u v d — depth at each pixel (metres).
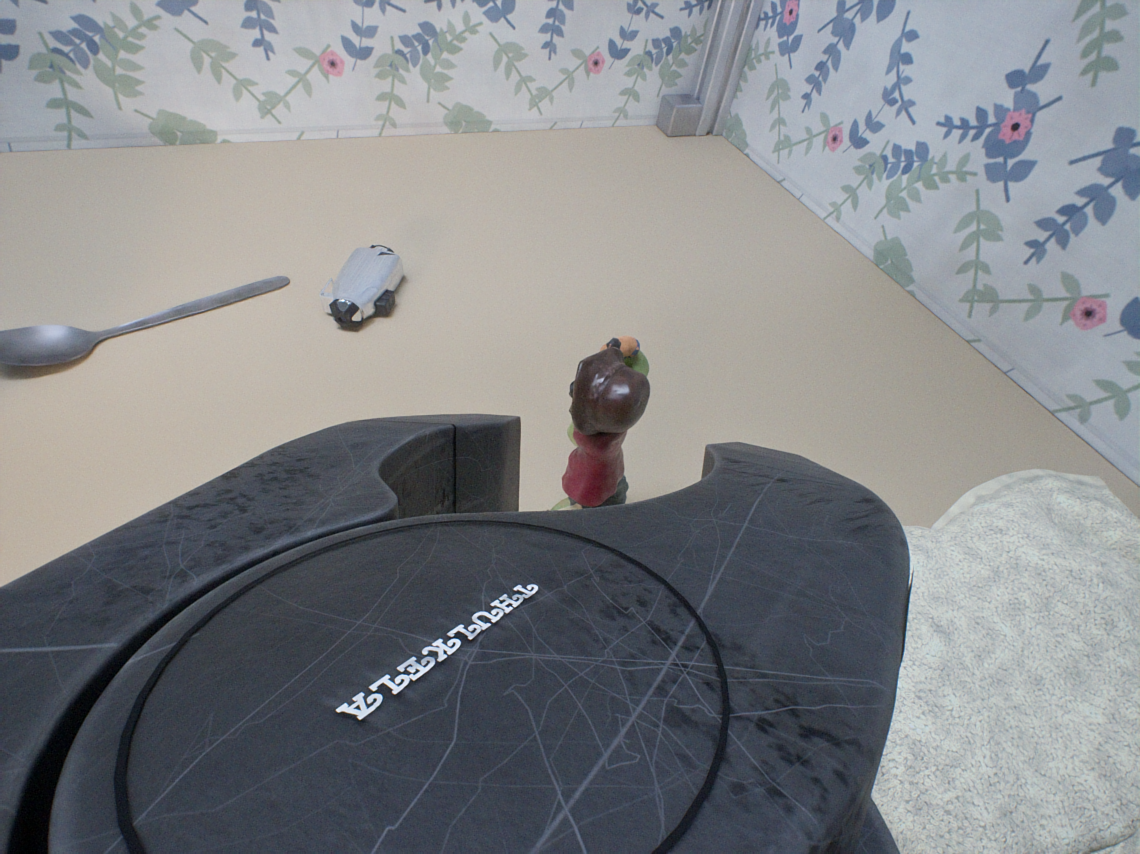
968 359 0.439
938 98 0.436
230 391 0.338
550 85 0.607
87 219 0.435
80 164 0.486
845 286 0.490
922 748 0.194
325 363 0.361
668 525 0.057
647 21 0.592
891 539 0.057
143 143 0.517
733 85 0.641
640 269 0.473
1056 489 0.335
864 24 0.482
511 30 0.553
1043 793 0.190
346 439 0.079
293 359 0.361
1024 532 0.256
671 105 0.644
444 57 0.551
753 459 0.089
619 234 0.507
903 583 0.050
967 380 0.421
